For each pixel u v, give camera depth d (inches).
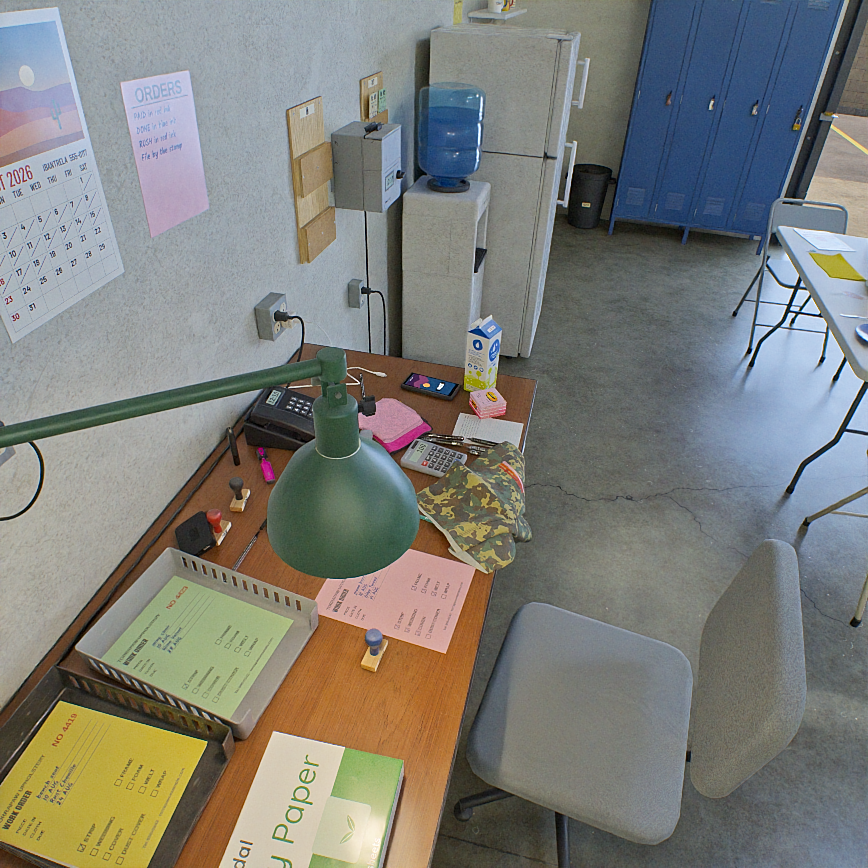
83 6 36.08
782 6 151.89
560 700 53.22
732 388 128.27
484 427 65.82
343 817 33.56
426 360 118.56
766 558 43.76
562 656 56.69
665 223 192.17
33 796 34.99
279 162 64.39
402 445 62.53
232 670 42.38
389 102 94.51
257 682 41.79
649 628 80.91
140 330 47.68
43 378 39.00
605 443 111.97
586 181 191.84
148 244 46.70
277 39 59.05
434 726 40.00
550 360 134.37
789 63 158.92
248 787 36.44
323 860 31.80
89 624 44.90
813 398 126.49
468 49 99.52
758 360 138.06
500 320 127.81
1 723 38.56
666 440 113.31
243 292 62.22
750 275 177.24
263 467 58.75
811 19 151.86
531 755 49.34
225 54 51.37
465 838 60.34
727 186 181.19
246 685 41.54
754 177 177.82
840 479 106.15
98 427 44.93
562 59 97.11
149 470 52.03
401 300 122.94
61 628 44.39
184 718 39.66
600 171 199.49
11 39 31.85
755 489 103.39
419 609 47.25
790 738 34.41
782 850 59.69
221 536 51.58
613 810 46.06
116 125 40.97
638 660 56.55
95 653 42.51
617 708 52.75
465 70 101.53
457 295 108.84
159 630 44.61
